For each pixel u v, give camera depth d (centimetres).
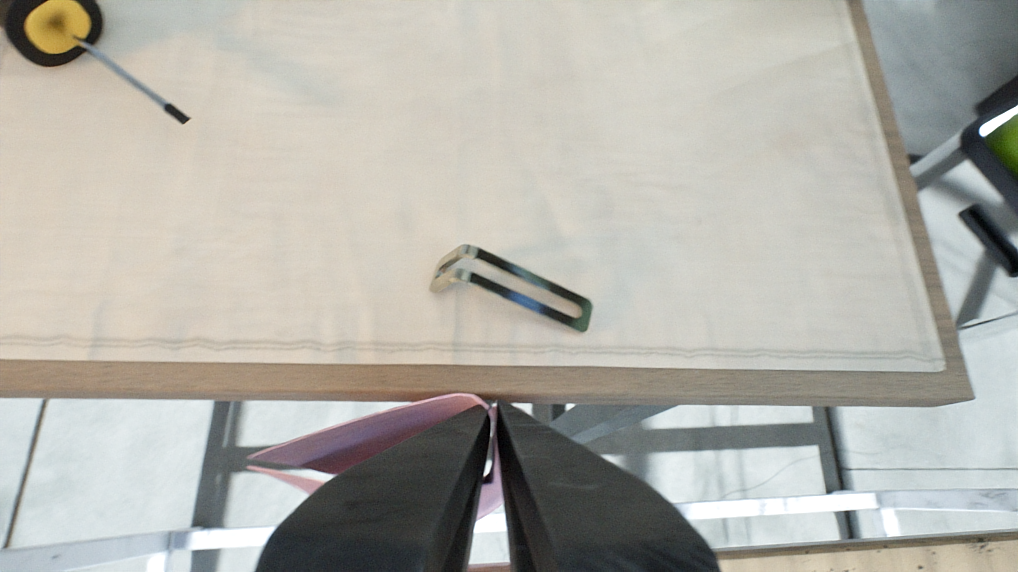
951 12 153.5
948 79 145.1
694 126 27.4
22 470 95.6
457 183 25.1
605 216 25.3
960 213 88.2
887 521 92.8
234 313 22.3
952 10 153.8
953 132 139.3
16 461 95.9
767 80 28.8
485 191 25.2
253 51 26.5
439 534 7.6
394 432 16.3
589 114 27.1
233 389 21.4
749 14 30.2
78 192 23.4
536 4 29.1
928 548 22.0
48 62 24.4
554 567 6.8
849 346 24.2
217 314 22.2
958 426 113.6
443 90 26.8
